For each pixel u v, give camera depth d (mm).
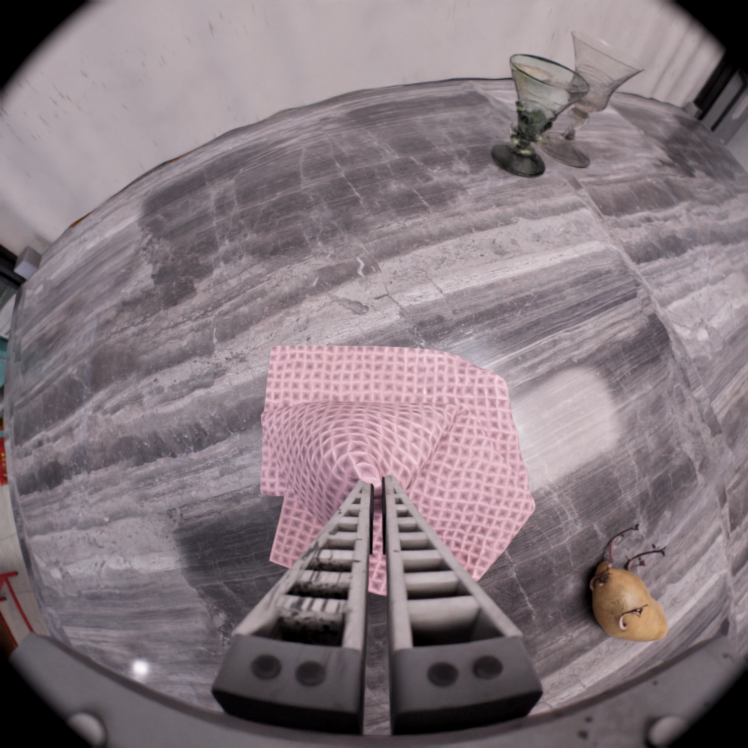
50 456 242
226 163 335
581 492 225
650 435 233
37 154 197
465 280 276
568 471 231
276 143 340
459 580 58
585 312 266
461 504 213
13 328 295
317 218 300
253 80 293
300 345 265
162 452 244
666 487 219
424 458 169
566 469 231
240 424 249
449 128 338
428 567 67
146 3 123
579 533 216
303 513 226
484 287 274
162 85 235
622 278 276
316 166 322
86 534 220
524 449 237
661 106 413
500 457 216
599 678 170
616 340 258
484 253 283
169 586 211
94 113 215
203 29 194
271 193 313
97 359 270
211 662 190
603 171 321
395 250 286
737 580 173
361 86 368
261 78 298
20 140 161
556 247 285
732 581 175
